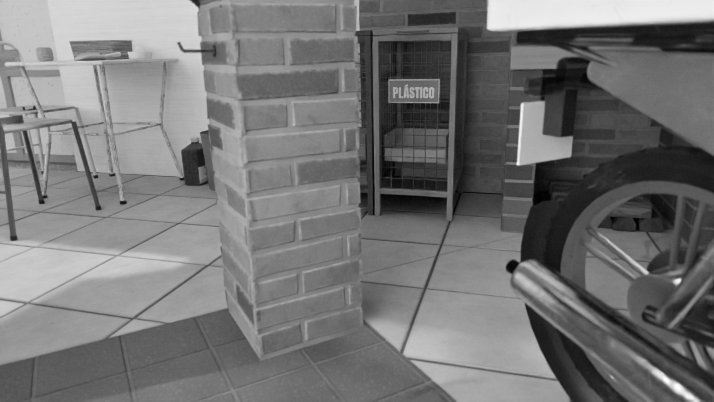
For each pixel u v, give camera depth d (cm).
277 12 110.9
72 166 363.1
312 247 129.1
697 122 71.7
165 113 316.1
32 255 202.2
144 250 205.0
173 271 184.5
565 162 258.9
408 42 264.7
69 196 285.8
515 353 130.7
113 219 244.2
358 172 129.8
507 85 256.6
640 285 91.9
